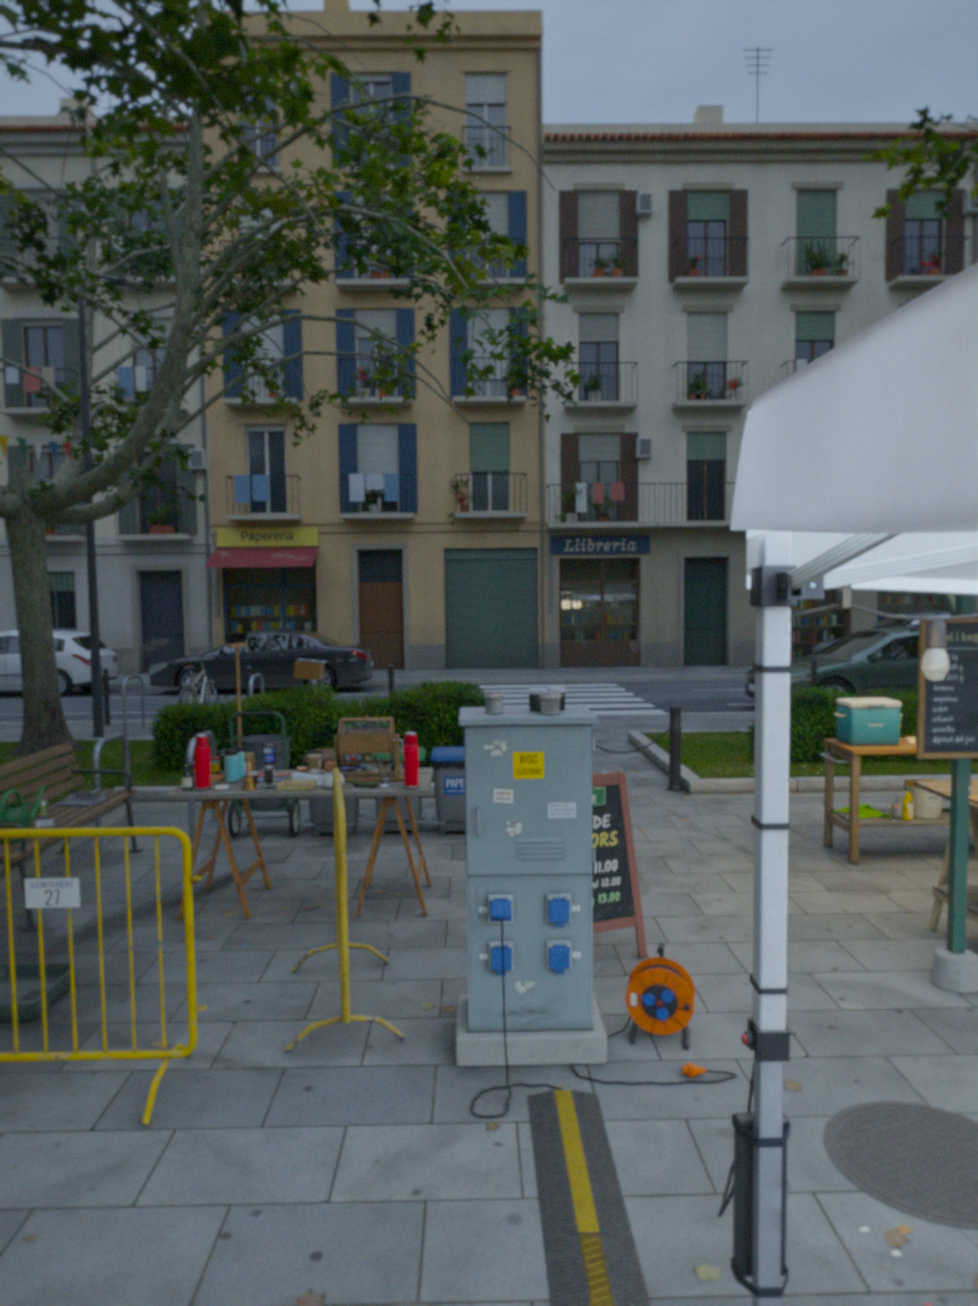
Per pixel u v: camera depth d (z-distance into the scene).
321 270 9.294
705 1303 2.308
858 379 1.035
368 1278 2.407
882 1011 3.924
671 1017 3.650
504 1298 2.332
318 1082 3.395
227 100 5.896
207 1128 3.108
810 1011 3.931
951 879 4.154
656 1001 3.647
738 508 1.447
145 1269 2.449
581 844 3.469
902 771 8.713
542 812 3.458
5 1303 2.335
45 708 10.230
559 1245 2.502
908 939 4.743
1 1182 2.826
